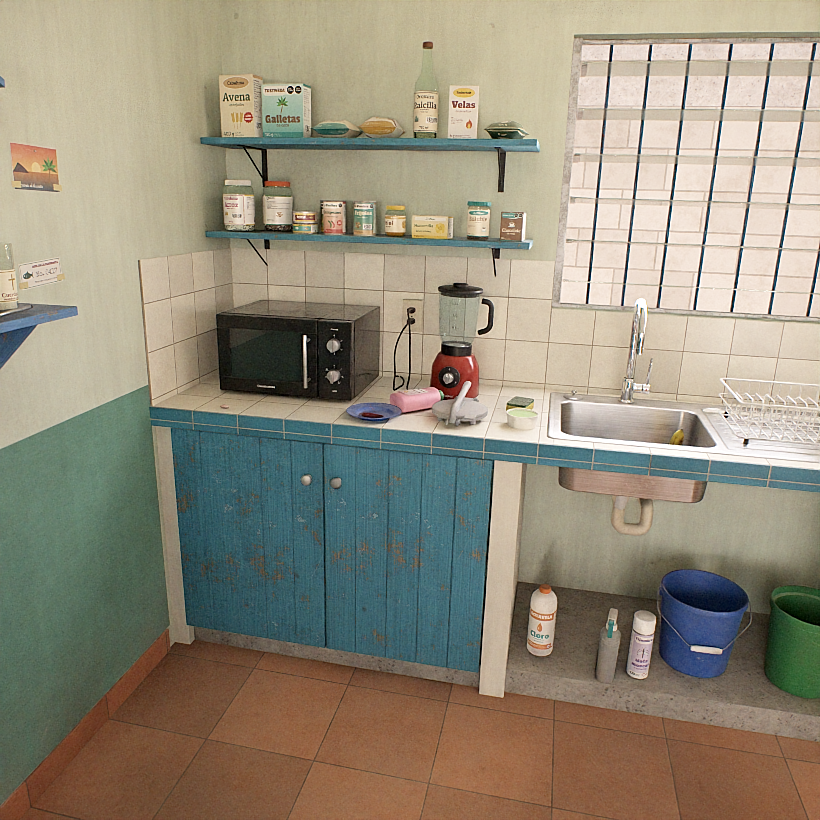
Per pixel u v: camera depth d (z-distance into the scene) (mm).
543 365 2440
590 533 2586
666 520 2508
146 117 1997
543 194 2288
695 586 2324
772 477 1788
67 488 1802
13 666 1661
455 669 2235
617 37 2155
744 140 3329
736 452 1864
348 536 2125
